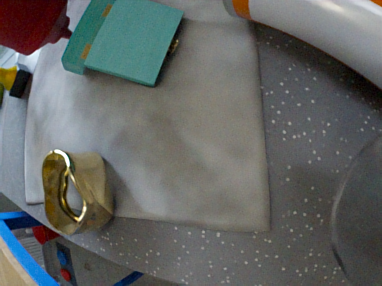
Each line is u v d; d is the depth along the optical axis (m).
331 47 0.080
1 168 0.271
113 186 0.155
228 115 0.128
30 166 0.212
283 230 0.111
